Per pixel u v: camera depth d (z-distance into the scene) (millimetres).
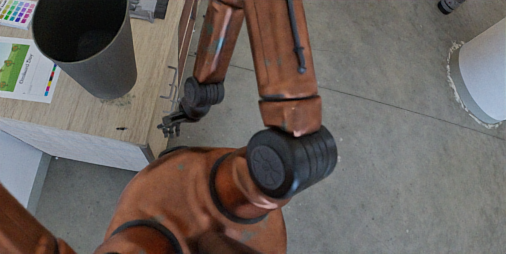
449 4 2627
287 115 365
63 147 1102
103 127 764
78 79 602
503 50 1943
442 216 1997
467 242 1991
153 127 961
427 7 2708
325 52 2161
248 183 446
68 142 980
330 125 1978
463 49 2422
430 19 2657
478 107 2328
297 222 1718
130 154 1031
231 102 1846
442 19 2720
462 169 2182
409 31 2502
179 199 502
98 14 691
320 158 386
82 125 752
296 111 360
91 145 970
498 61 2002
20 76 743
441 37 2617
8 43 760
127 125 782
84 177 1502
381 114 2120
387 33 2410
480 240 2031
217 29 459
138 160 1138
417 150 2110
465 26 2815
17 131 929
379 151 2017
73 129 743
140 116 798
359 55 2241
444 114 2304
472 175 2195
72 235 1403
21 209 246
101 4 665
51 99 749
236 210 485
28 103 730
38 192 1393
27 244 231
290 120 365
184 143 1692
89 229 1433
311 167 373
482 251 2007
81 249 1395
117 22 715
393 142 2072
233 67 1926
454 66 2461
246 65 1955
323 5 2311
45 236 255
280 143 363
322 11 2286
